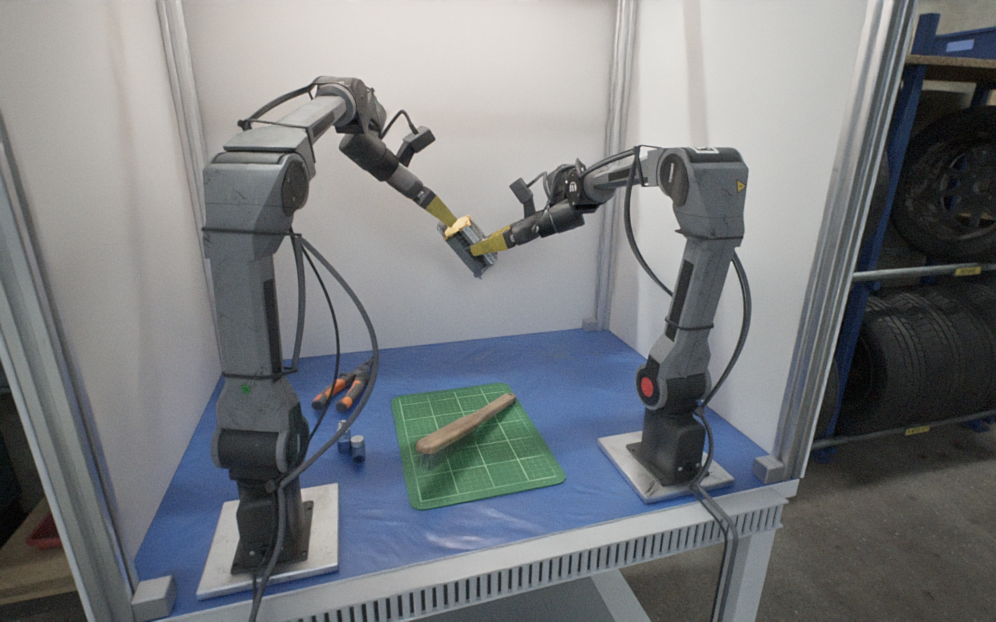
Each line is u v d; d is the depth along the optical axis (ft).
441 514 2.134
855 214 1.981
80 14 1.837
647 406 2.306
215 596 1.745
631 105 3.503
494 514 2.138
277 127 1.883
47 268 1.338
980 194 6.649
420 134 2.731
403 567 1.885
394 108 3.211
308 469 2.401
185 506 2.161
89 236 1.769
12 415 5.363
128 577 1.657
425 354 3.611
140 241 2.196
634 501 2.222
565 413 2.894
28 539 4.453
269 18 2.880
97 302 1.786
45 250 1.336
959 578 5.059
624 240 3.737
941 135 6.625
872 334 6.183
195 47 2.825
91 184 1.814
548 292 3.928
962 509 5.980
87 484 1.469
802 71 2.197
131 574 1.660
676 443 2.215
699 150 1.949
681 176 1.937
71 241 1.652
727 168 1.933
